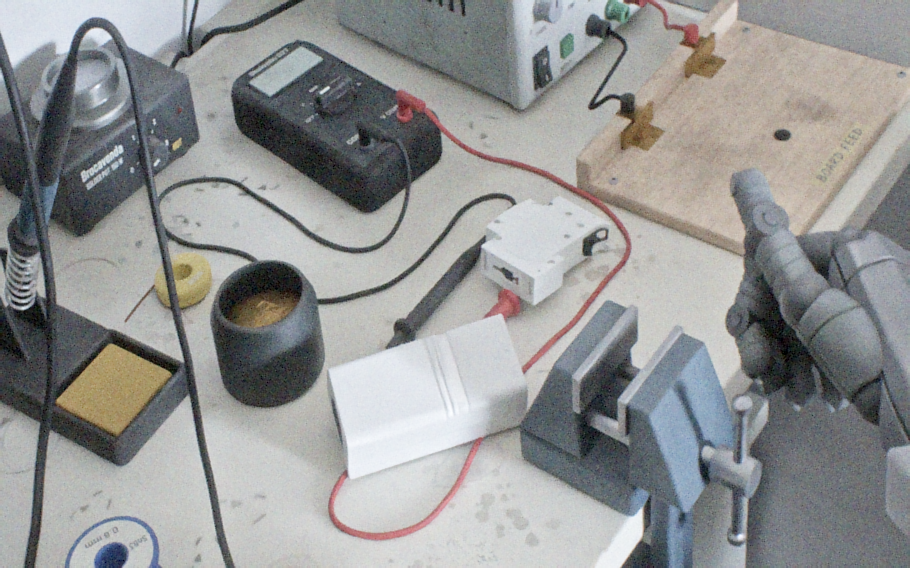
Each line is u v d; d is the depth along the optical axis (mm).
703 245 950
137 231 1073
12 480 912
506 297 926
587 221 956
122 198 1086
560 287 946
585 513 811
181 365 927
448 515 828
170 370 938
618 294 932
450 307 952
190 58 1233
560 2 1041
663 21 1100
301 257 1016
